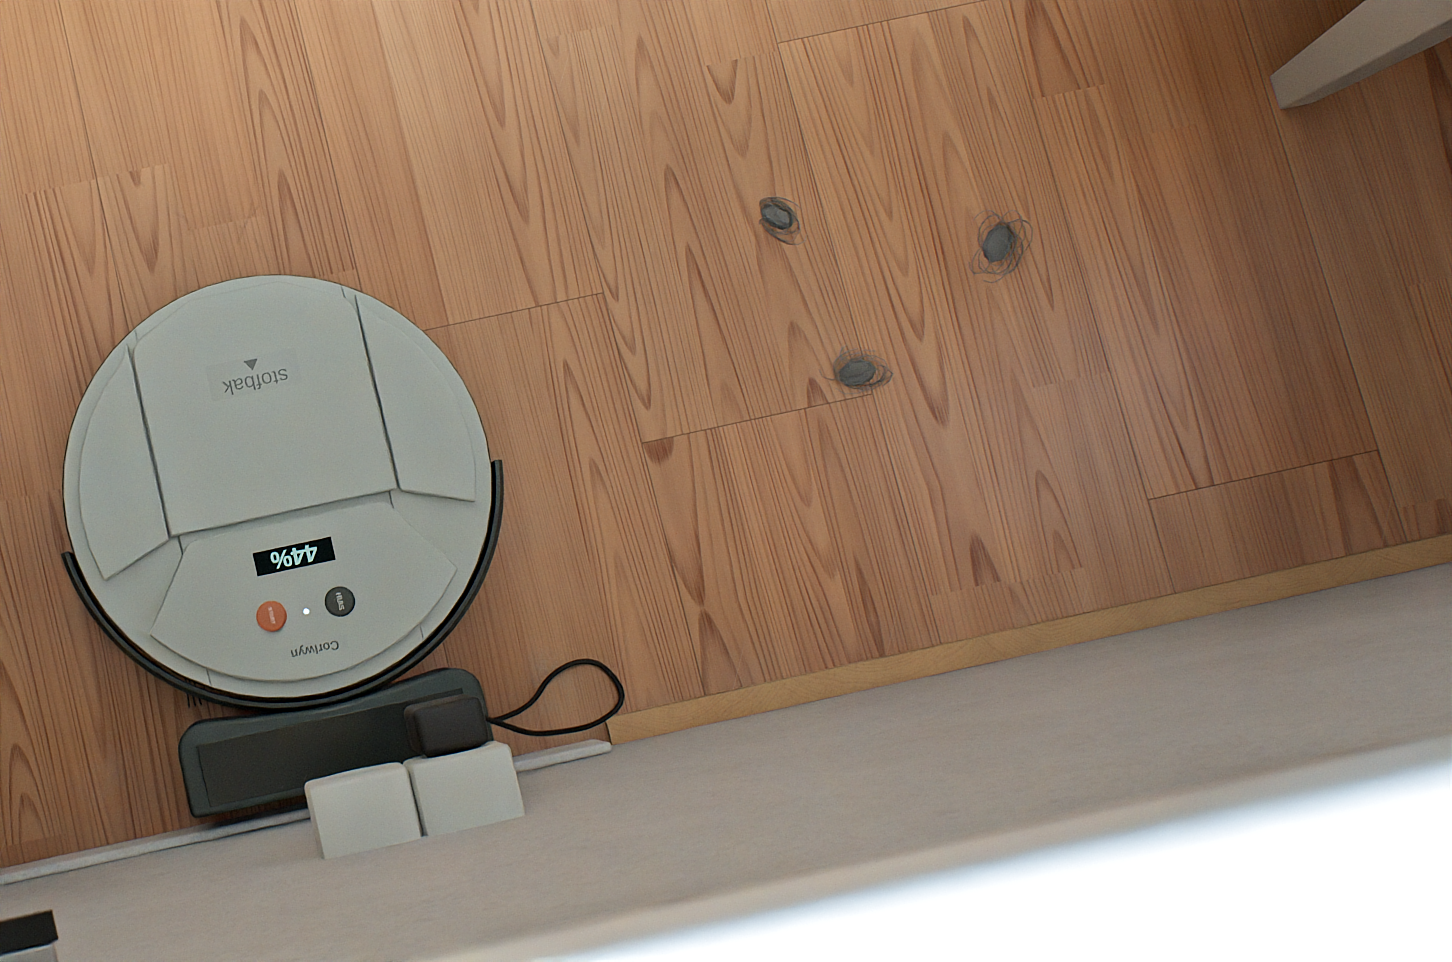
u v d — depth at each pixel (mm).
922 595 1399
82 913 1041
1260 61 1462
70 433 1338
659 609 1398
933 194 1446
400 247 1440
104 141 1454
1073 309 1432
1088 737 874
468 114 1457
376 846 1048
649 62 1463
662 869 757
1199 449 1415
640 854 811
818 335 1429
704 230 1442
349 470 1326
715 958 246
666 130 1454
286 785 1291
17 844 1372
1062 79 1460
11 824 1374
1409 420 1418
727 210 1444
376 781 1054
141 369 1337
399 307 1433
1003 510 1408
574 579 1401
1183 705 914
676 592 1399
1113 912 247
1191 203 1444
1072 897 247
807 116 1456
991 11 1468
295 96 1459
